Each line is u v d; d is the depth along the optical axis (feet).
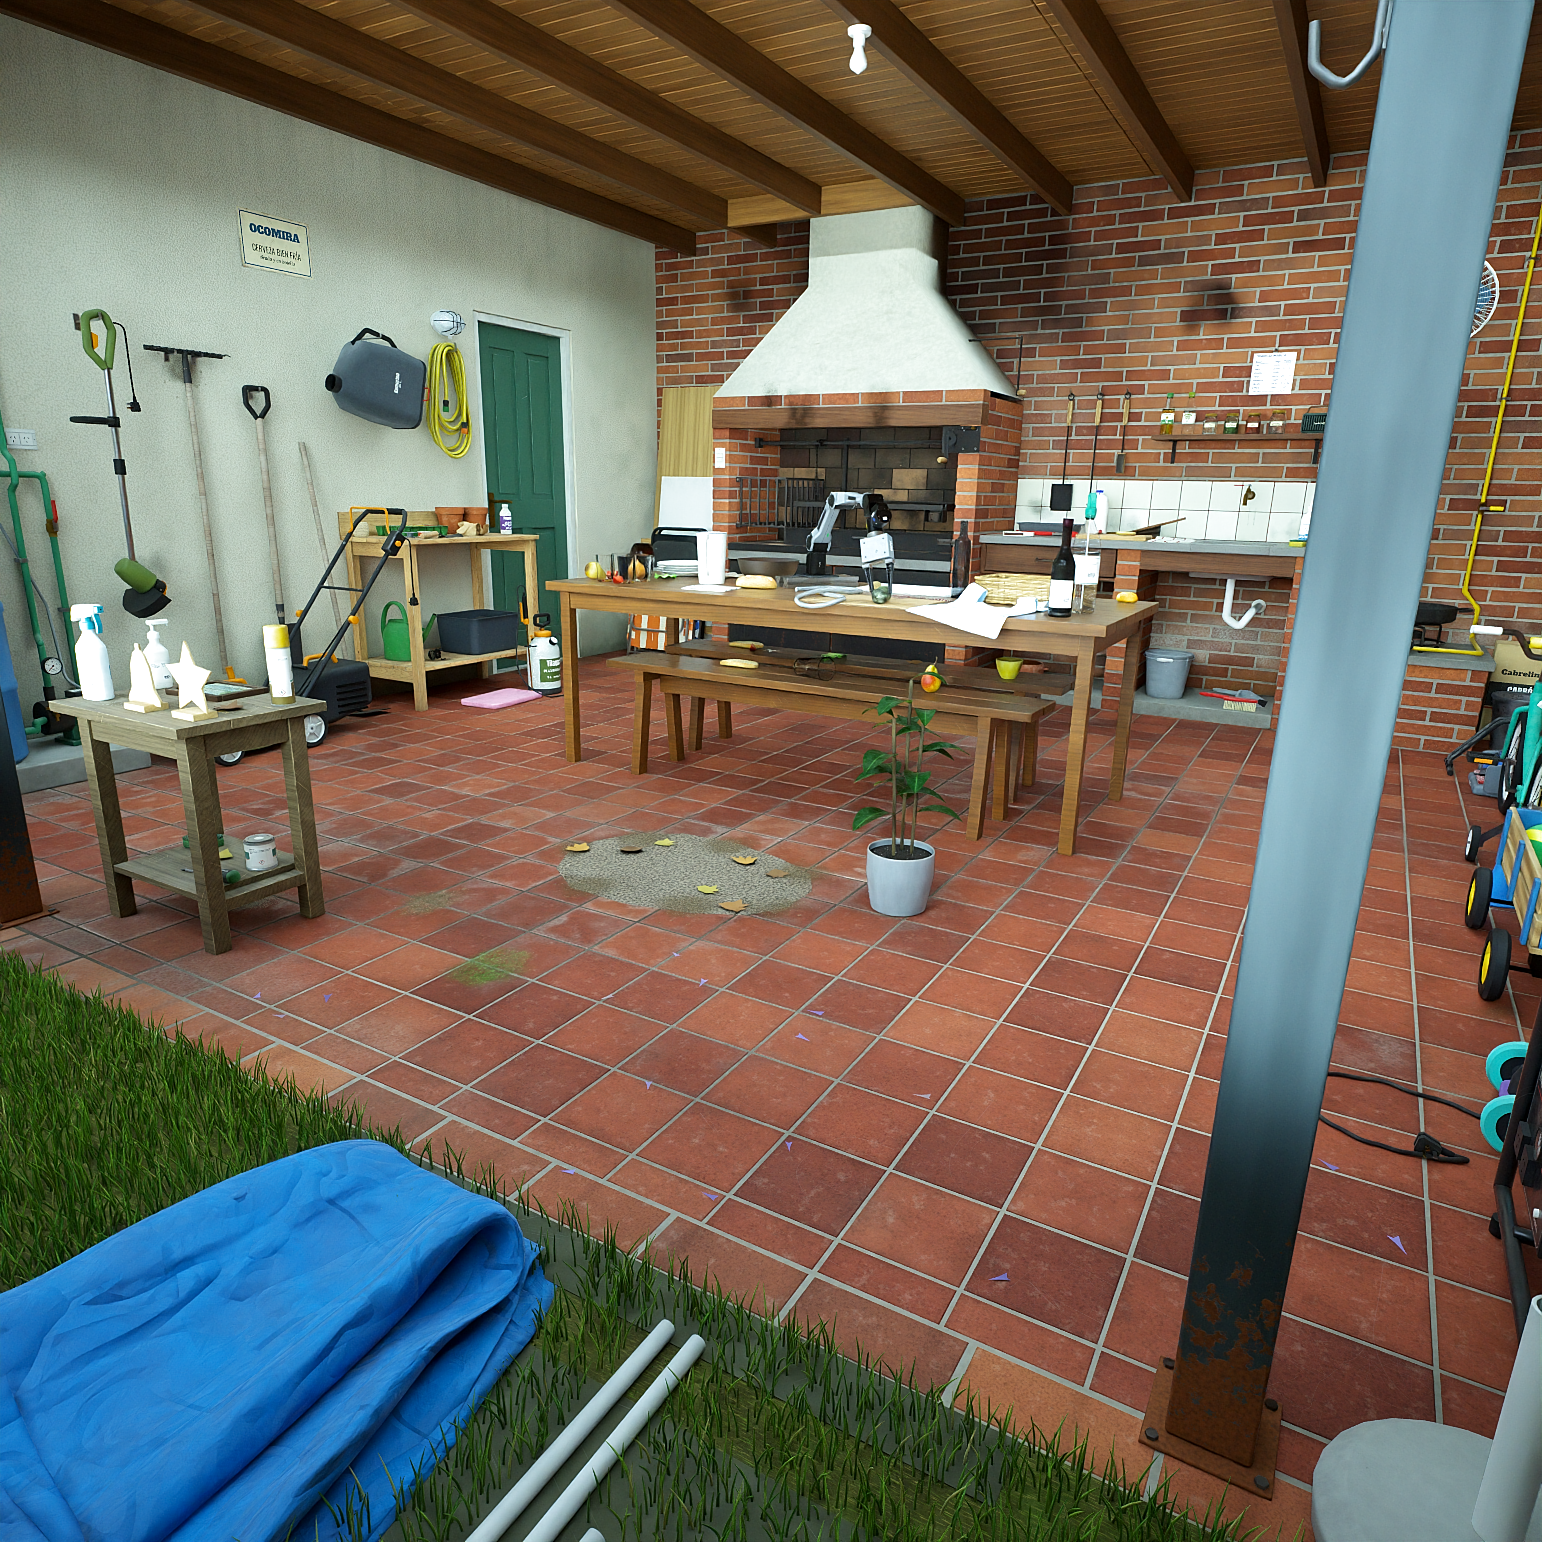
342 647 16.664
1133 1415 4.249
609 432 22.385
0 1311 4.285
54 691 12.982
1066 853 10.821
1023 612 10.771
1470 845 10.752
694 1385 4.344
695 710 14.733
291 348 15.735
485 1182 5.454
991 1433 4.142
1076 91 13.982
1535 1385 3.304
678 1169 5.718
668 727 14.105
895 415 18.390
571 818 11.713
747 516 21.264
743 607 12.152
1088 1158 5.885
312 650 16.866
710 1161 5.792
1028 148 15.973
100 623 8.208
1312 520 3.151
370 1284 4.514
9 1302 4.330
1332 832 3.321
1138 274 18.051
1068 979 8.058
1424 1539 3.516
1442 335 2.884
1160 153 15.018
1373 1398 4.347
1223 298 17.487
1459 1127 6.248
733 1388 4.264
